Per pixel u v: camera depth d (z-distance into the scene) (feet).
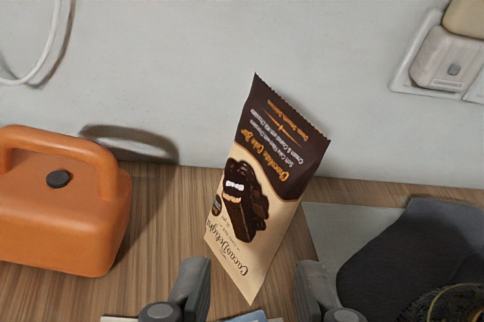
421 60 1.269
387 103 1.466
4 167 1.004
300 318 0.571
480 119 1.573
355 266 1.318
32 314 1.019
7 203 0.969
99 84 1.275
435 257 1.381
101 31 1.167
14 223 0.975
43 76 1.234
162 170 1.484
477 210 1.567
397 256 1.369
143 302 1.105
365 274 1.294
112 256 1.091
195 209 1.384
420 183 1.773
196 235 1.306
